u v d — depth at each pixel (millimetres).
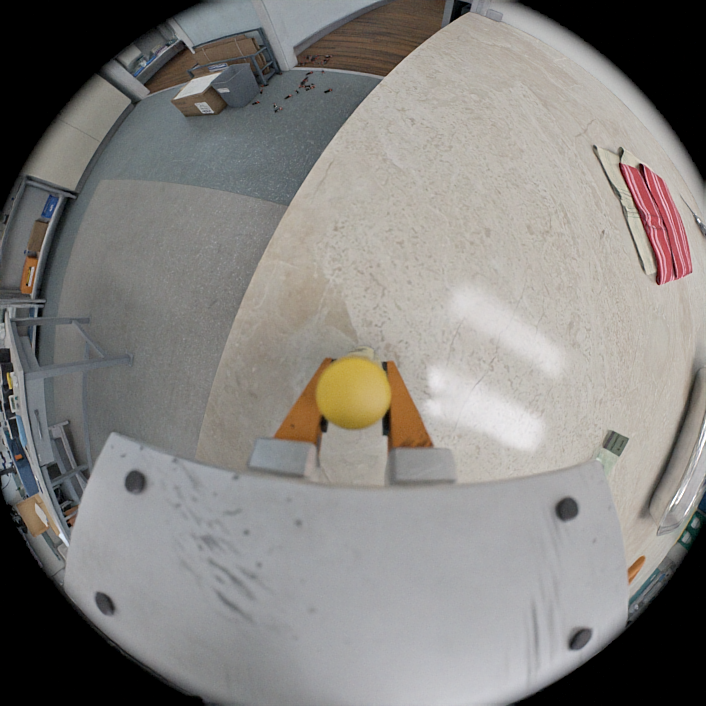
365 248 156
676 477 112
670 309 137
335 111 932
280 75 909
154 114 956
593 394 153
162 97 934
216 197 1003
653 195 108
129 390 1120
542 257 148
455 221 151
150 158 995
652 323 142
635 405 150
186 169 995
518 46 110
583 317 149
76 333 1134
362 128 147
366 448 166
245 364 166
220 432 172
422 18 742
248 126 958
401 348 160
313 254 158
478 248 151
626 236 137
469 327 156
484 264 152
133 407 1128
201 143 976
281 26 495
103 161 1010
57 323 800
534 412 158
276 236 158
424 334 158
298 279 159
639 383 148
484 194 147
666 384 144
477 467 163
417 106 142
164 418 1114
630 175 116
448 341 158
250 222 1006
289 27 582
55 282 1132
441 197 150
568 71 106
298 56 881
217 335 1055
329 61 884
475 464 163
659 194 104
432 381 160
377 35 824
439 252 153
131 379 1113
